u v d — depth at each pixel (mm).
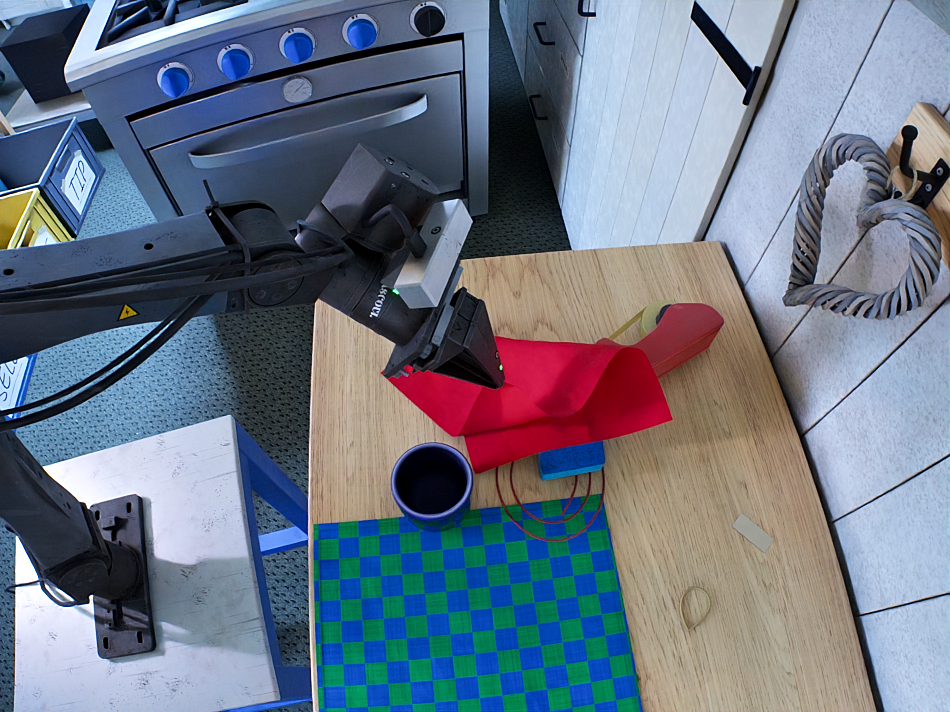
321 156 1318
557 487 569
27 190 1551
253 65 1057
